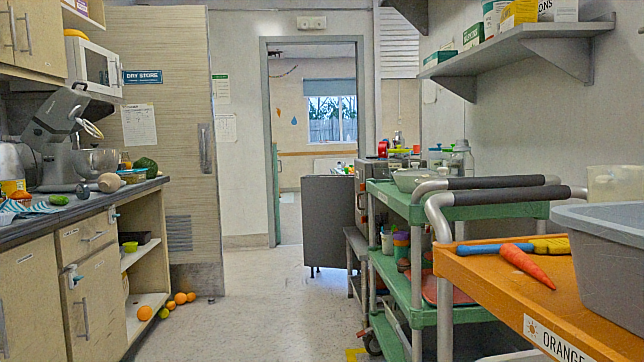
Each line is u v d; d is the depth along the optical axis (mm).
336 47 7135
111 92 2404
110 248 1839
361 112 4107
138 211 2652
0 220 1170
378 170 2359
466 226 2110
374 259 1926
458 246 815
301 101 8110
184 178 2818
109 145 2753
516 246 766
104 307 1759
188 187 2827
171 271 2879
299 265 3598
